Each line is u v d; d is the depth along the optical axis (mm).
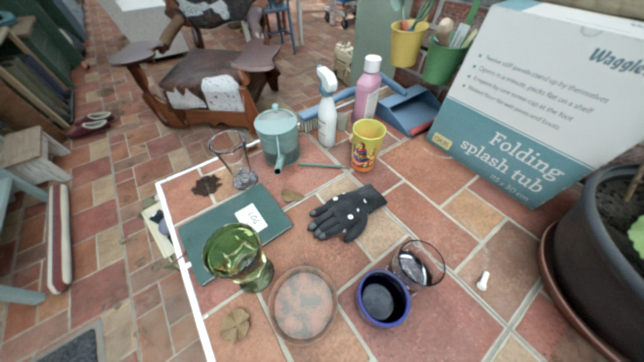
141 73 1326
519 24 391
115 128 1679
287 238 472
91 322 889
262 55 1296
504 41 418
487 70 462
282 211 494
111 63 1221
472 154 575
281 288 405
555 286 411
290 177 580
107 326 881
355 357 346
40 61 1790
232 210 495
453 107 558
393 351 351
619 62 324
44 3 2404
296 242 466
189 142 1581
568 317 372
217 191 550
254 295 401
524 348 354
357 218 474
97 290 964
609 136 366
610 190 379
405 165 609
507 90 450
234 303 393
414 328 371
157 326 881
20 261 1041
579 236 339
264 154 595
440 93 757
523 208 522
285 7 2210
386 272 361
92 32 2996
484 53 453
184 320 895
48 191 1232
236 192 549
